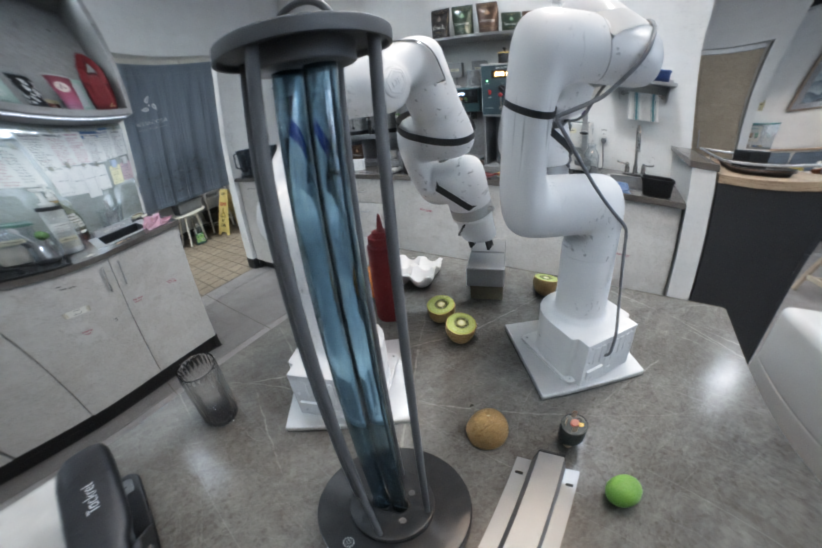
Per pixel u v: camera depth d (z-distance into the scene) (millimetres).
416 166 552
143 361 1564
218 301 2649
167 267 1667
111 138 1754
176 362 1801
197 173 2493
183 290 1783
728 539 244
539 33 261
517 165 353
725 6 2642
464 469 371
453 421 440
